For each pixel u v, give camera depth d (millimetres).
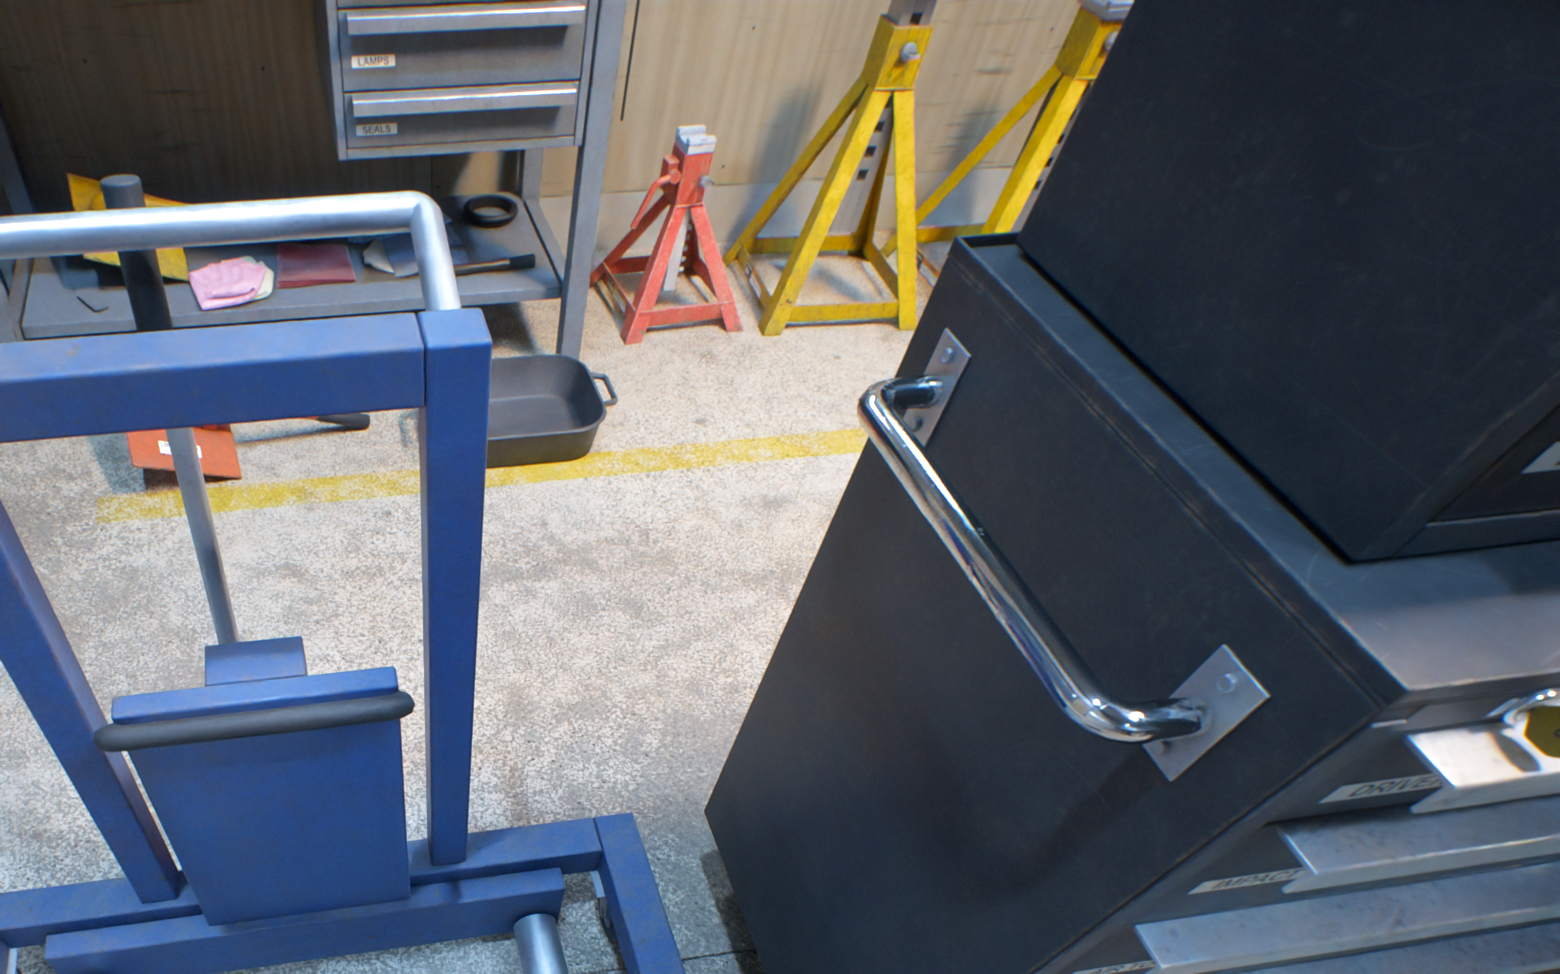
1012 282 660
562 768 1585
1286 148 491
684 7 2198
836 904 985
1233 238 525
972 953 769
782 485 2032
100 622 1778
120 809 1048
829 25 2273
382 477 2040
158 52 2114
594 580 1854
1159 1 551
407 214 730
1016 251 686
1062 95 2152
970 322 680
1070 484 608
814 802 1004
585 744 1615
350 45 1667
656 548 1911
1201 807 543
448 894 1273
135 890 1200
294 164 2341
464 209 2317
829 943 1011
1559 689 451
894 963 888
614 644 1753
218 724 826
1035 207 660
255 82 2188
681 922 1417
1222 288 534
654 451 2100
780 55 2310
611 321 2421
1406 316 448
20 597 779
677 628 1779
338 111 1747
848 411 2194
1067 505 613
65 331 2054
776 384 2258
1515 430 422
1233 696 511
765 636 1768
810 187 2584
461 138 1815
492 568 1873
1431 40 425
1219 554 513
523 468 2061
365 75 1707
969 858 758
